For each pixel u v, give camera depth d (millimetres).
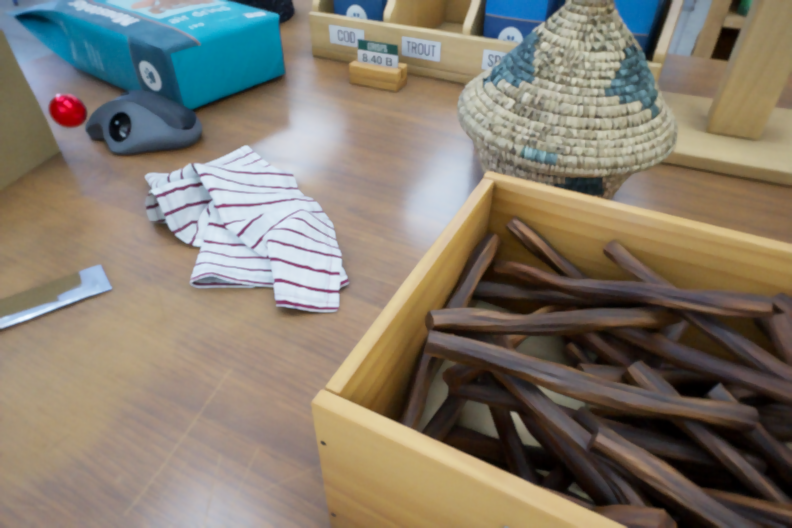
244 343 395
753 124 593
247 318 415
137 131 604
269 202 505
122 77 726
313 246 449
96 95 744
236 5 769
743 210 529
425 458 200
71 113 540
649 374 268
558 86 419
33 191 554
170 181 513
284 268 423
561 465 266
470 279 337
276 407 352
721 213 525
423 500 219
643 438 260
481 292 353
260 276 448
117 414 348
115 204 536
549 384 243
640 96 423
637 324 290
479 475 194
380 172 586
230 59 708
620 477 216
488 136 440
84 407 353
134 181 570
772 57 552
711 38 2035
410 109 712
